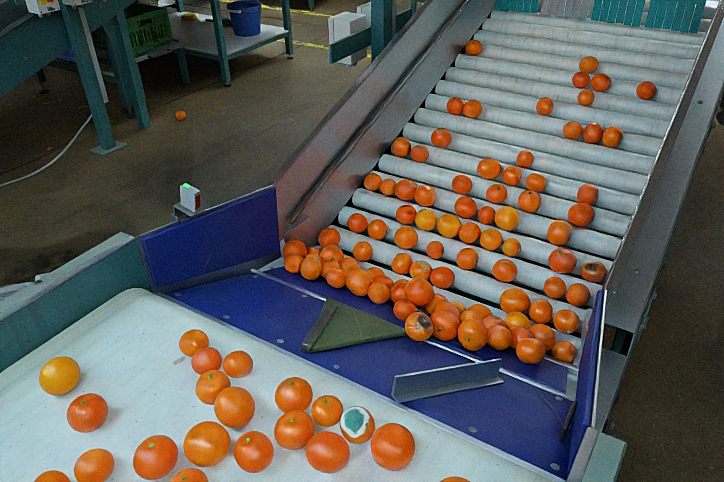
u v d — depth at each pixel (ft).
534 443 3.233
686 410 5.705
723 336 6.521
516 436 3.268
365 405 3.162
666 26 6.289
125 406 3.172
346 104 5.289
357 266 4.824
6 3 9.226
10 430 3.055
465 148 5.905
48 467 2.873
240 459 2.751
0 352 3.364
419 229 5.274
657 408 5.730
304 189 5.110
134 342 3.571
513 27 7.035
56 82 13.587
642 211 3.926
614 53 6.372
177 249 4.211
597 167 5.357
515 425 3.364
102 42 12.444
